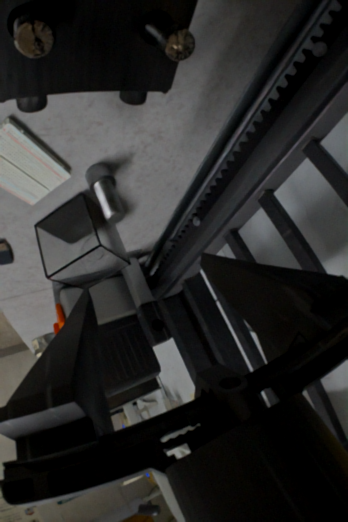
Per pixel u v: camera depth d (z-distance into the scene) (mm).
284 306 102
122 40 113
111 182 245
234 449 53
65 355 79
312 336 90
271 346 120
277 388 91
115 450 71
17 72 104
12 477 61
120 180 277
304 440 52
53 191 245
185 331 476
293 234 236
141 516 1764
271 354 122
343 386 416
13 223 256
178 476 58
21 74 106
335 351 99
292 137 198
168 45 98
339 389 424
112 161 246
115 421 2408
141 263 520
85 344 94
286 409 60
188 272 406
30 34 68
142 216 365
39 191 225
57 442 66
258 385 76
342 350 99
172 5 102
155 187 316
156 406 1433
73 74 120
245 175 245
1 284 351
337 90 151
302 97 167
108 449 72
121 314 457
